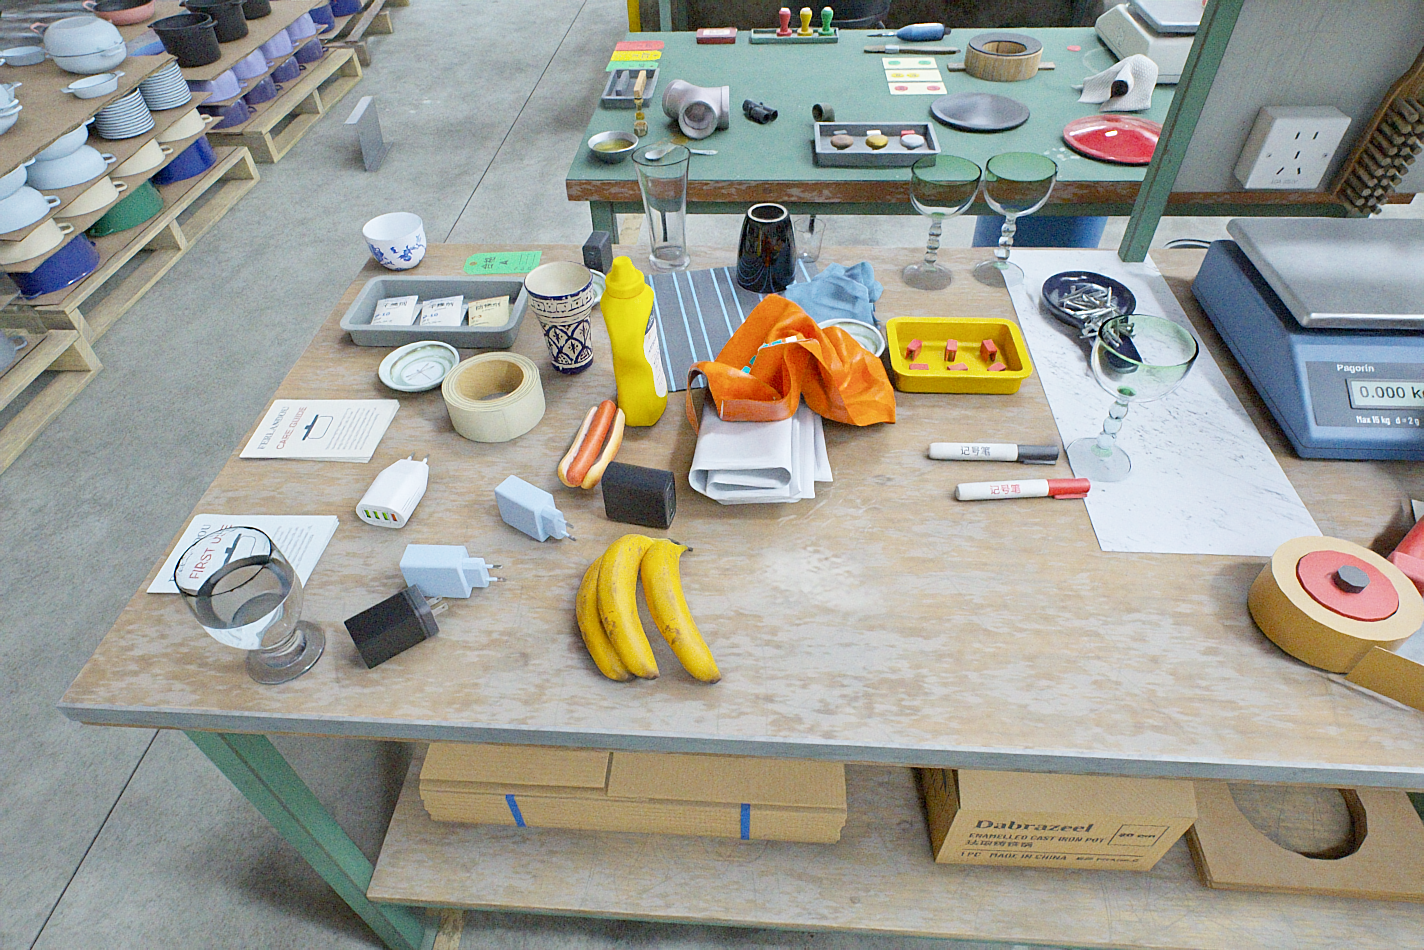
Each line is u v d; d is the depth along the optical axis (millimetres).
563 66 4321
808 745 666
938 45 1847
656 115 1605
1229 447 892
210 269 2920
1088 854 1099
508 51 4519
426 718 689
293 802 954
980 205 1430
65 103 2692
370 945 1344
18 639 1800
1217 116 1031
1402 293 891
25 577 1926
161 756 1593
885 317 1089
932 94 1640
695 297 1133
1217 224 2941
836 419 870
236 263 2945
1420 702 658
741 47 1877
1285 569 707
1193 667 702
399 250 1173
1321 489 845
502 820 1190
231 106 3443
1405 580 695
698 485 811
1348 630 662
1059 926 1085
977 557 795
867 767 1248
